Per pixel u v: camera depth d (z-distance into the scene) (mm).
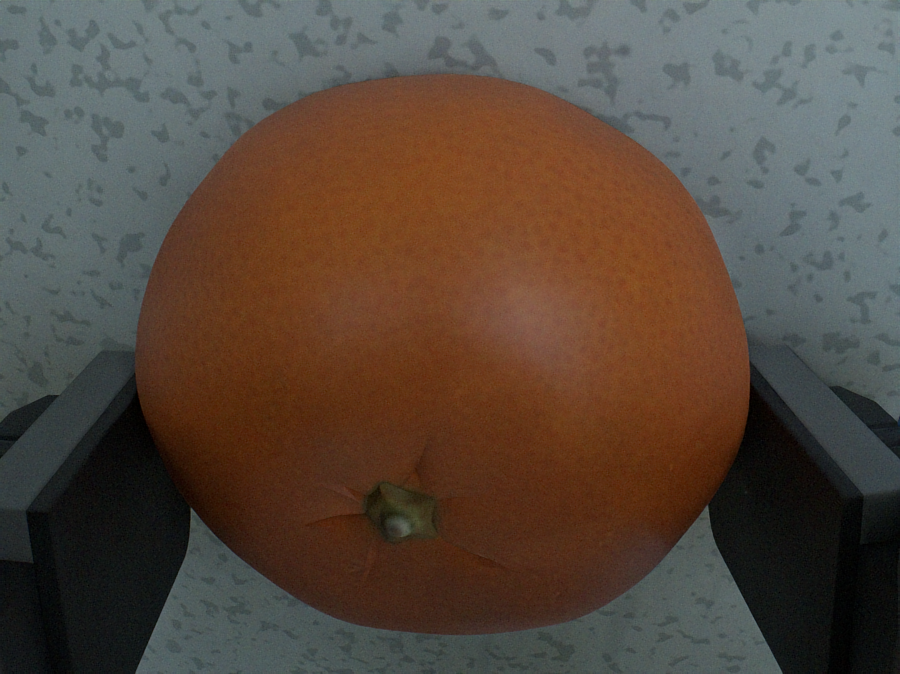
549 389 69
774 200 104
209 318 71
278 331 68
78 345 109
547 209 74
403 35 99
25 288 107
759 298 108
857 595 68
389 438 69
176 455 73
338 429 68
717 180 103
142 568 76
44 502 59
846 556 68
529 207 73
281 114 82
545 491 70
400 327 68
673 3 98
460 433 69
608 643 123
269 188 73
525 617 75
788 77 100
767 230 105
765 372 94
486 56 99
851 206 104
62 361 110
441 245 70
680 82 100
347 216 71
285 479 70
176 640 124
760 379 92
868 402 96
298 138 77
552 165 77
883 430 89
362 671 125
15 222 104
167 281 76
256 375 68
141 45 99
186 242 76
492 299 69
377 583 73
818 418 83
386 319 68
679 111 101
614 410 71
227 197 75
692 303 77
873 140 102
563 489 70
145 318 78
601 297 72
